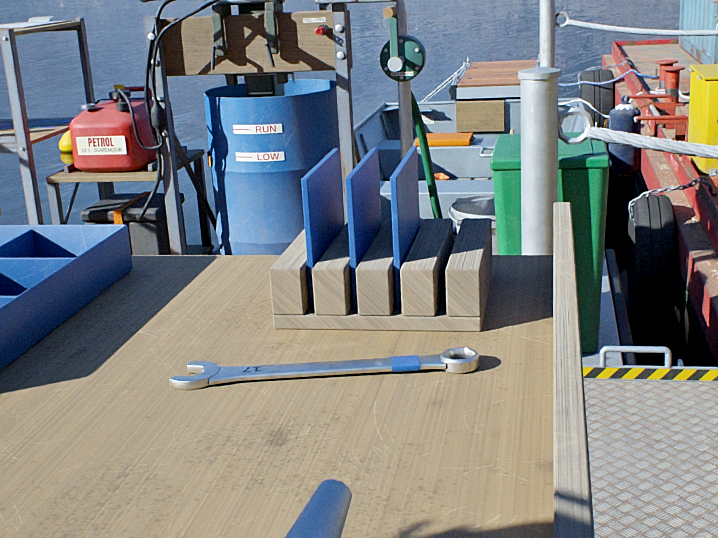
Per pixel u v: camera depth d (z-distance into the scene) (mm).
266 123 3221
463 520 509
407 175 802
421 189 6081
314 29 3094
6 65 3283
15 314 751
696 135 4857
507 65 10457
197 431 622
